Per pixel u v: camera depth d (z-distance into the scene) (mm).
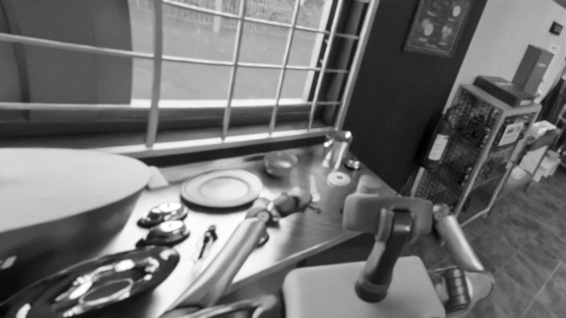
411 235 633
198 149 1258
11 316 869
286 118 1614
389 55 1807
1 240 835
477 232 3113
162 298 931
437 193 3196
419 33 1894
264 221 1022
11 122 1099
